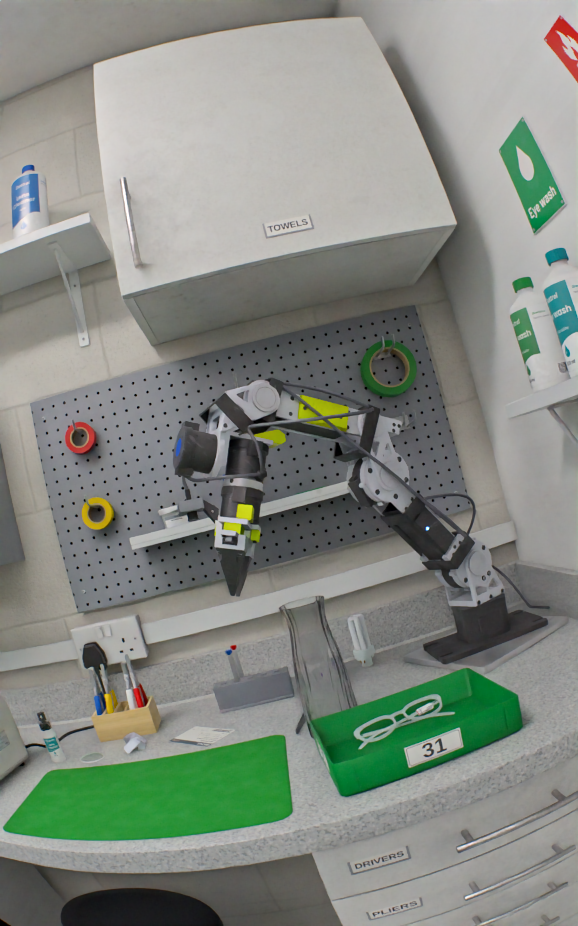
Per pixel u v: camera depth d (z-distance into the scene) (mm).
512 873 612
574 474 961
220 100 977
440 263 1303
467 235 1124
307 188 974
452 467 1260
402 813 582
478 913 601
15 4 785
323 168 980
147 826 621
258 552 1213
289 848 568
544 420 1026
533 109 733
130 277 937
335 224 972
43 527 1202
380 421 980
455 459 1262
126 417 1213
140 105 964
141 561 1192
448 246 1231
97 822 636
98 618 1196
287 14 1320
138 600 1207
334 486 1148
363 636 1133
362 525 1235
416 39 985
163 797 712
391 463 976
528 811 622
